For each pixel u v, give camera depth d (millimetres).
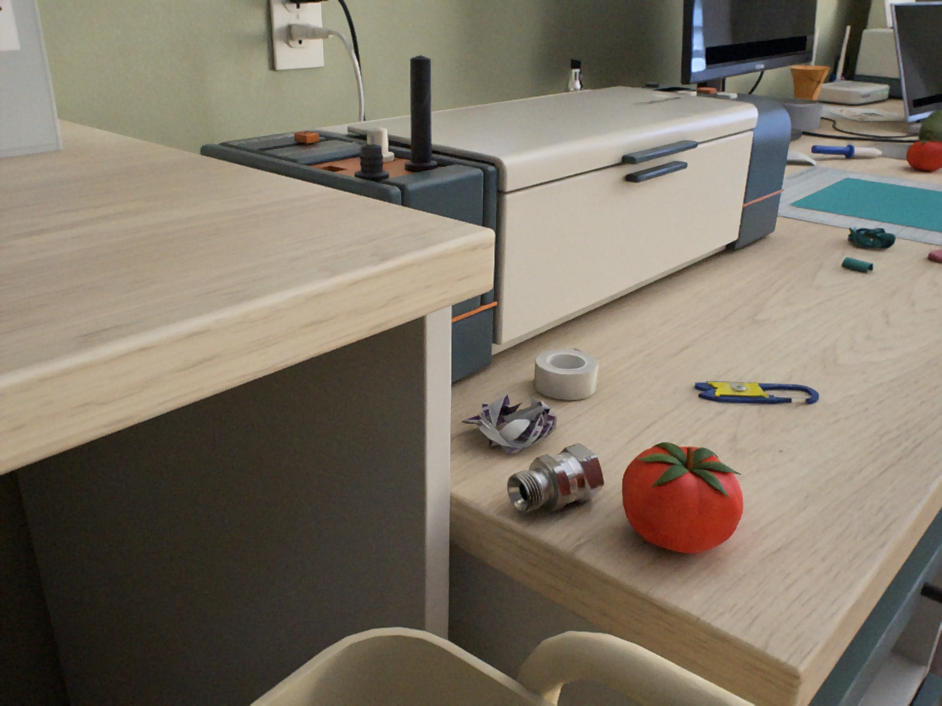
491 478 475
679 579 398
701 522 394
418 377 390
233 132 952
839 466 493
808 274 815
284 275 296
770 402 564
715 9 1258
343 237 339
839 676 470
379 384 411
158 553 664
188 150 917
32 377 225
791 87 2067
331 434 452
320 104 1031
